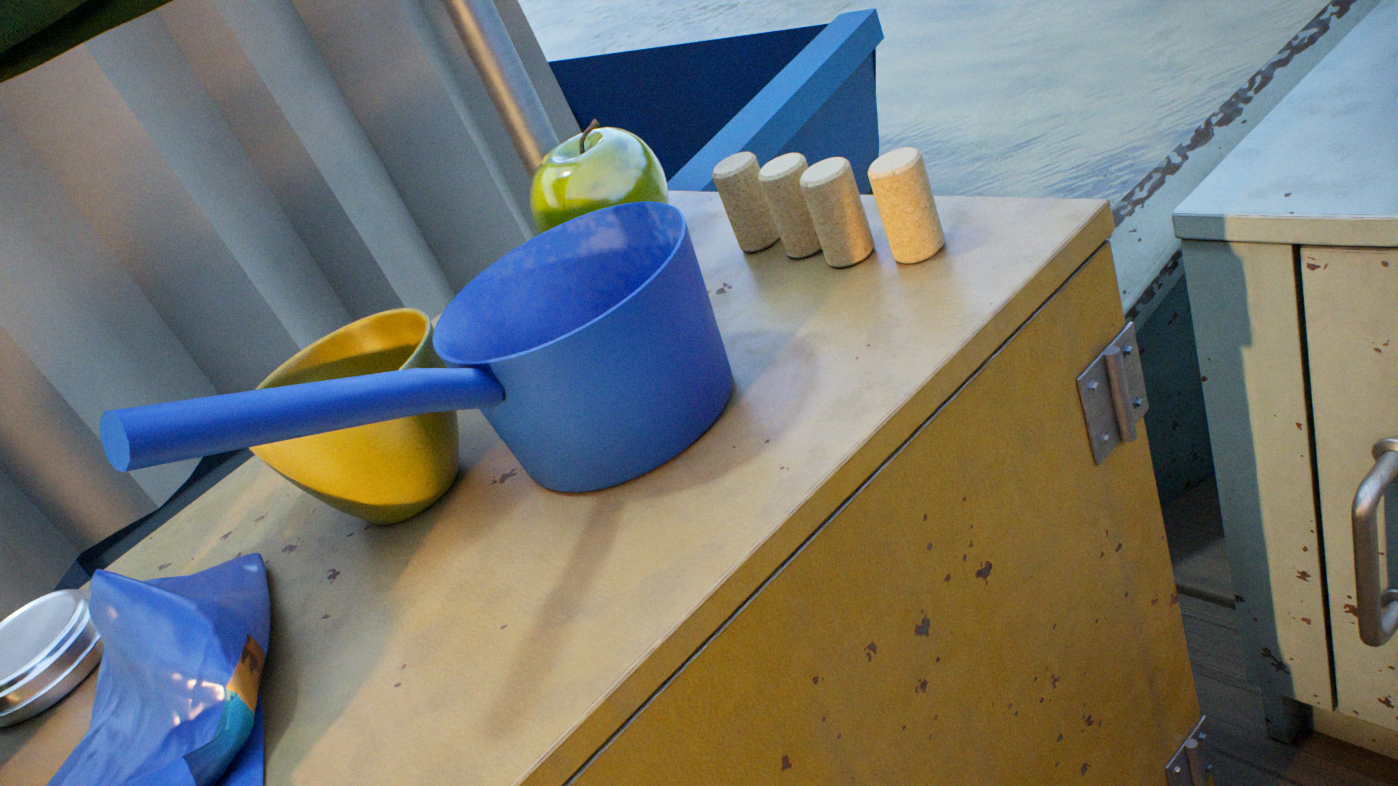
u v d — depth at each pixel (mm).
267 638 475
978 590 495
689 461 462
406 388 405
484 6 636
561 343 420
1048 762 571
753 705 424
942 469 458
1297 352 583
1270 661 752
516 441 468
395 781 387
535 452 466
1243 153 593
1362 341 553
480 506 507
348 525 547
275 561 551
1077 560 539
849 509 429
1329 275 543
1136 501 558
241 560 537
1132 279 928
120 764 446
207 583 513
